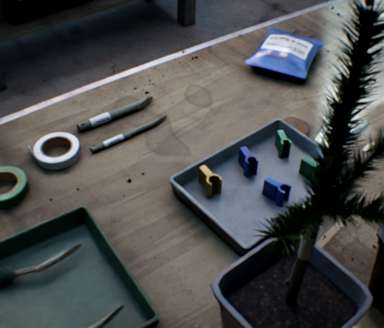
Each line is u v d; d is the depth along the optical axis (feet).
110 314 1.339
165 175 1.827
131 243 1.595
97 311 1.394
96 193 1.754
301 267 1.028
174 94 2.203
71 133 1.994
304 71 2.264
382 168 1.876
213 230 1.642
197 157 1.902
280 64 2.291
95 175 1.820
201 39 8.220
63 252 1.492
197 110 2.120
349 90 0.716
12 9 7.102
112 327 1.358
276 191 1.693
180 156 1.905
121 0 7.670
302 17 2.796
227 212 1.684
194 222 1.666
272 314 1.117
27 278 1.467
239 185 1.779
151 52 7.882
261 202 1.720
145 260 1.547
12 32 6.898
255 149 1.923
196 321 1.393
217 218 1.663
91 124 1.998
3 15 7.306
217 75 2.322
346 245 1.601
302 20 2.768
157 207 1.712
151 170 1.845
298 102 2.179
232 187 1.771
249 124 2.057
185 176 1.755
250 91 2.232
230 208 1.697
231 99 2.183
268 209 1.697
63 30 8.410
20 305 1.397
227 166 1.850
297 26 2.711
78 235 1.597
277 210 1.694
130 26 8.524
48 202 1.716
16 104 6.820
